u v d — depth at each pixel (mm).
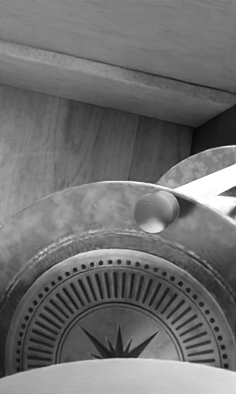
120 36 897
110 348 202
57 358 205
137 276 199
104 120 1105
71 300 204
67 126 1096
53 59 976
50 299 205
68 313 204
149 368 95
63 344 205
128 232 200
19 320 207
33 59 973
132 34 885
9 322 207
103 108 1106
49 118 1092
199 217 195
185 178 345
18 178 1079
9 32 944
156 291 199
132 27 867
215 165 342
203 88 1004
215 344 197
